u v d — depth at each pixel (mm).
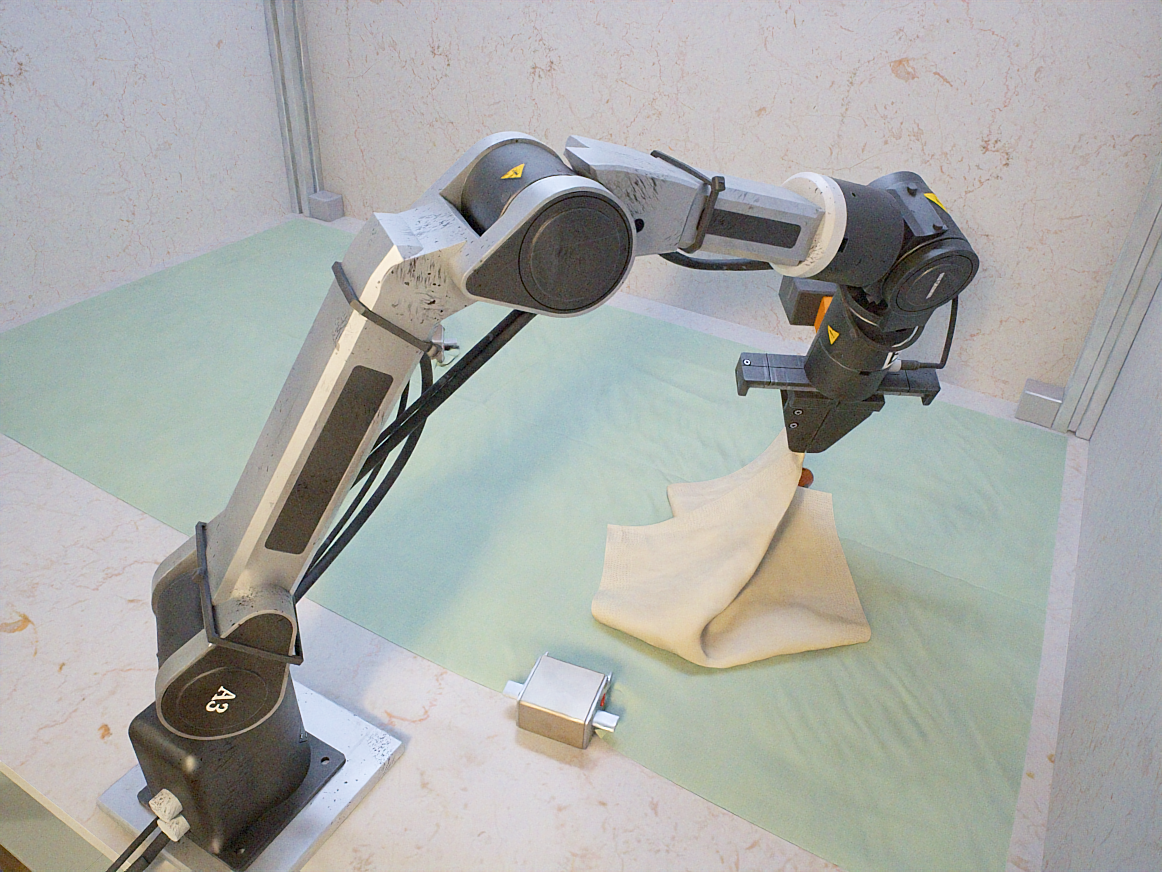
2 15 912
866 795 547
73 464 796
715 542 697
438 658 625
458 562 711
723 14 936
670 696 606
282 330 1036
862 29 874
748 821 529
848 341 567
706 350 1044
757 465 783
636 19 987
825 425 667
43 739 551
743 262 550
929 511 799
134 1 1037
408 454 564
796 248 458
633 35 998
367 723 564
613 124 1064
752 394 962
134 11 1041
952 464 865
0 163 960
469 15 1092
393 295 372
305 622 649
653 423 902
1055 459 882
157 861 488
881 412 943
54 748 546
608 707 594
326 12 1201
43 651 611
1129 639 500
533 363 996
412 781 541
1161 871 335
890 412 944
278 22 1202
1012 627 678
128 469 794
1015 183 871
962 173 891
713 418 916
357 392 390
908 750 577
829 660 641
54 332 1006
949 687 624
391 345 384
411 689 602
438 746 564
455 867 496
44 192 1015
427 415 493
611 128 1068
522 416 902
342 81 1246
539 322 1086
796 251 459
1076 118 817
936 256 484
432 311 384
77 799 517
